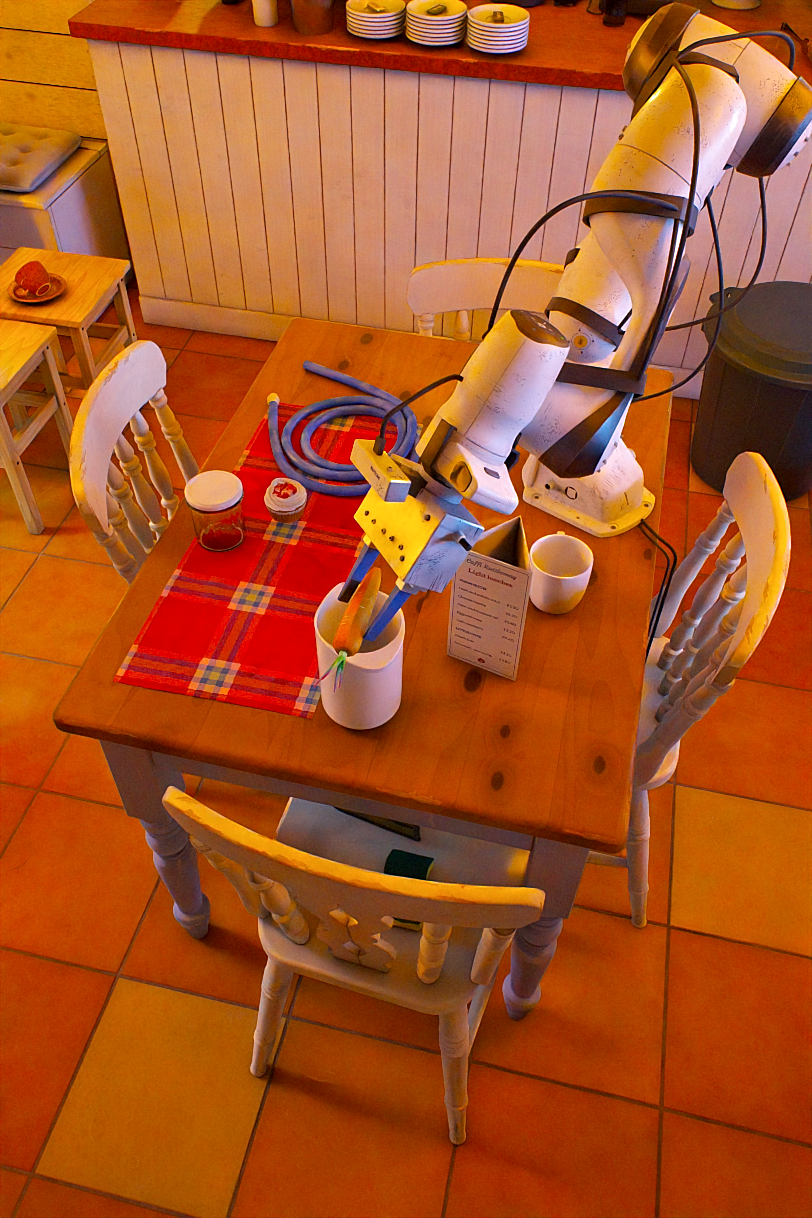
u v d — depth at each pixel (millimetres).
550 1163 1613
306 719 1280
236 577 1453
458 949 1391
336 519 1542
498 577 1204
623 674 1336
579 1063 1718
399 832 1506
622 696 1311
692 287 2815
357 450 1014
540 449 1062
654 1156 1622
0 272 2661
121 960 1834
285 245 3011
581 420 1032
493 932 1092
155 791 1430
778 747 2175
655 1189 1591
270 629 1381
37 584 2492
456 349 1875
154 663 1340
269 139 2783
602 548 1505
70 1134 1636
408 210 2840
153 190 2979
